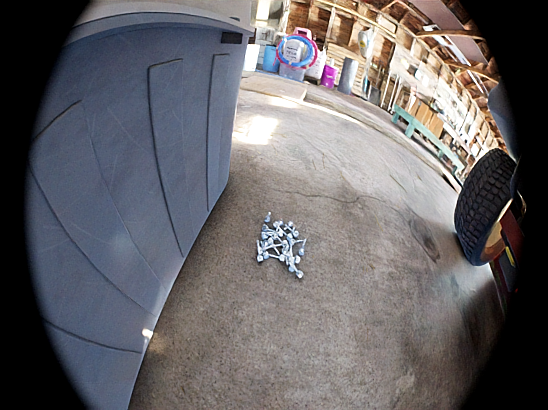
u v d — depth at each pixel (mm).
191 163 209
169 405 127
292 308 283
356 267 361
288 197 470
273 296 292
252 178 493
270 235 364
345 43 3028
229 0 125
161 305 198
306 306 289
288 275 324
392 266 378
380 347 239
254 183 481
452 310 283
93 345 55
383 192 613
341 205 495
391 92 3349
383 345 242
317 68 2281
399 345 238
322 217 446
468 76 1522
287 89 1474
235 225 377
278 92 1293
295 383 197
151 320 174
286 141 695
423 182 885
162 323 210
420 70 2517
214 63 161
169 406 126
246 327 247
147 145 114
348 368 216
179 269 258
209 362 196
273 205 439
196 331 222
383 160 862
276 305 282
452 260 438
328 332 260
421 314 285
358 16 2386
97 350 59
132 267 122
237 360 209
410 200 643
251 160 553
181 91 129
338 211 475
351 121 1255
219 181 355
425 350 218
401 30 2179
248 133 682
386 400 162
